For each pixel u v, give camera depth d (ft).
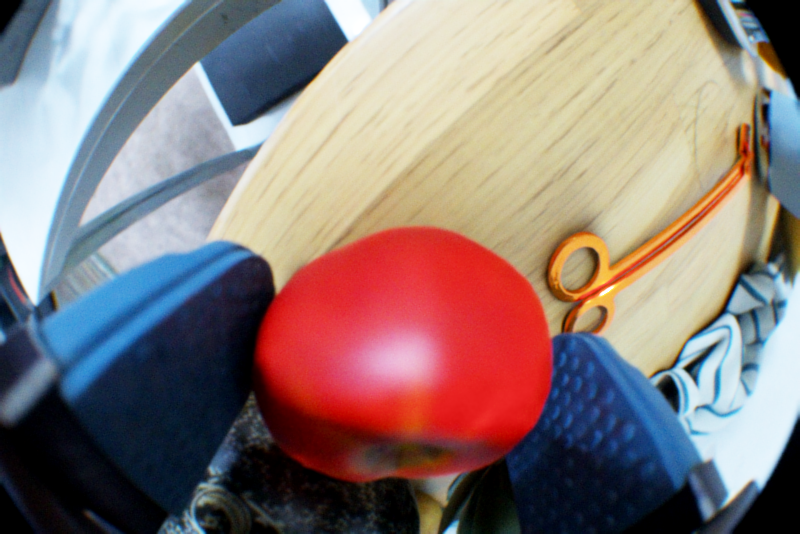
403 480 0.263
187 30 0.232
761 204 0.182
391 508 0.206
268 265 0.182
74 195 0.349
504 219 0.252
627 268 0.260
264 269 0.175
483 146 0.219
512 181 0.233
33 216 0.287
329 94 0.199
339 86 0.196
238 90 1.905
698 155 0.187
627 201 0.234
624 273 0.282
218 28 0.280
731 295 0.324
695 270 0.280
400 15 0.164
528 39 0.166
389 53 0.182
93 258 3.725
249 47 1.715
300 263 0.278
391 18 0.166
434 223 0.255
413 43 0.177
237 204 0.246
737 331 0.256
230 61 1.761
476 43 0.174
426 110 0.205
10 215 0.270
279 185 0.238
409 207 0.248
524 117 0.203
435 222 0.255
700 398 0.324
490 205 0.245
